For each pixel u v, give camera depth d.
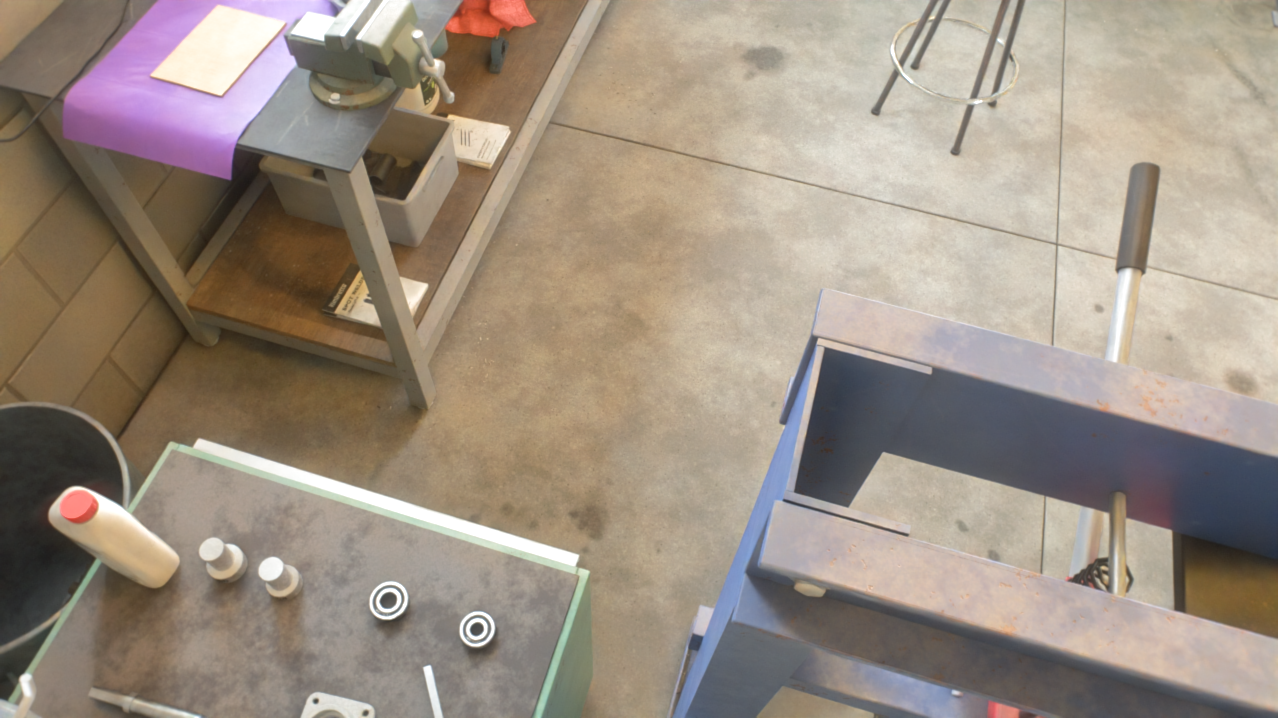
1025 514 2.114
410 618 1.213
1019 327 2.407
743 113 2.820
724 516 2.089
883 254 2.529
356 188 1.534
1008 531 2.089
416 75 1.463
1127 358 0.778
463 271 2.202
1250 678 0.439
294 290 2.154
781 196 2.635
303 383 2.244
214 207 2.289
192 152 1.471
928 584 0.461
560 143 2.723
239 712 1.140
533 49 2.654
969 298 2.454
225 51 1.570
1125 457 0.553
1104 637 0.449
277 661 1.176
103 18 1.621
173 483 1.307
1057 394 0.526
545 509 2.084
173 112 1.486
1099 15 3.159
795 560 0.466
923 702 0.805
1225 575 0.593
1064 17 3.157
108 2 1.646
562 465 2.146
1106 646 0.446
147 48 1.577
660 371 2.297
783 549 0.469
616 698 1.862
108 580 1.226
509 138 2.451
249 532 1.271
